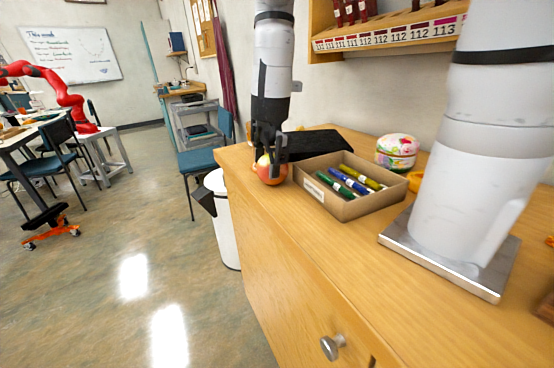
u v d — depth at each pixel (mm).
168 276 1387
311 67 930
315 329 415
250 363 958
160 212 2003
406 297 261
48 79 2126
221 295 1247
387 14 521
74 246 1698
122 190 2426
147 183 2525
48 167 1925
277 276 539
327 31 649
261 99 388
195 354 1004
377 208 397
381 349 228
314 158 521
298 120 1127
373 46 523
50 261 1584
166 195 2258
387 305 254
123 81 4548
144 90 4771
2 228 1988
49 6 3744
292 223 392
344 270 299
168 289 1306
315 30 675
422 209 294
